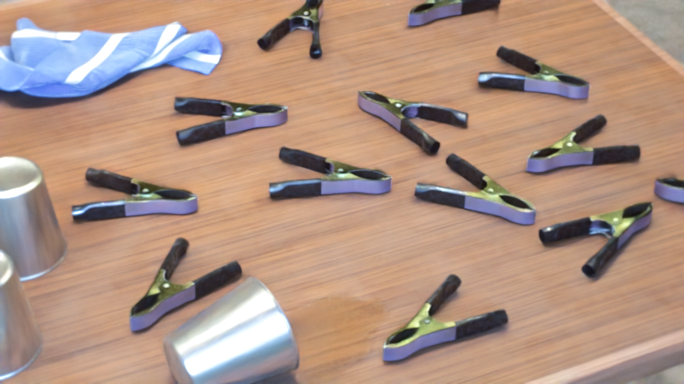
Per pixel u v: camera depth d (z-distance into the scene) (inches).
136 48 54.84
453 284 44.90
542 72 54.31
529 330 44.07
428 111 52.52
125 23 57.72
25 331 42.05
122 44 55.08
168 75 54.81
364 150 51.25
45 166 50.15
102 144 51.23
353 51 56.40
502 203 48.04
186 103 52.50
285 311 44.52
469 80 54.94
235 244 47.03
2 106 52.98
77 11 58.38
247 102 53.49
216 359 40.30
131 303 44.69
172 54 55.09
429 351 43.27
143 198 47.88
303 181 48.70
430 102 53.72
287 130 52.13
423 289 45.47
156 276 44.81
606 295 45.40
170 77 54.71
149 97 53.62
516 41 57.21
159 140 51.49
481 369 42.71
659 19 114.81
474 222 48.16
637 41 57.38
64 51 53.61
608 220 47.37
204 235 47.36
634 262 46.69
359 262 46.44
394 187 49.59
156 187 48.29
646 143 51.91
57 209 48.28
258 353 40.61
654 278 46.09
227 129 51.66
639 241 47.54
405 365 42.78
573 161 50.53
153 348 43.14
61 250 46.20
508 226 48.03
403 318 44.39
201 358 40.22
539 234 47.38
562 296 45.33
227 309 40.89
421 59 56.04
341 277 45.84
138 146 51.18
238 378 40.76
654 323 44.42
